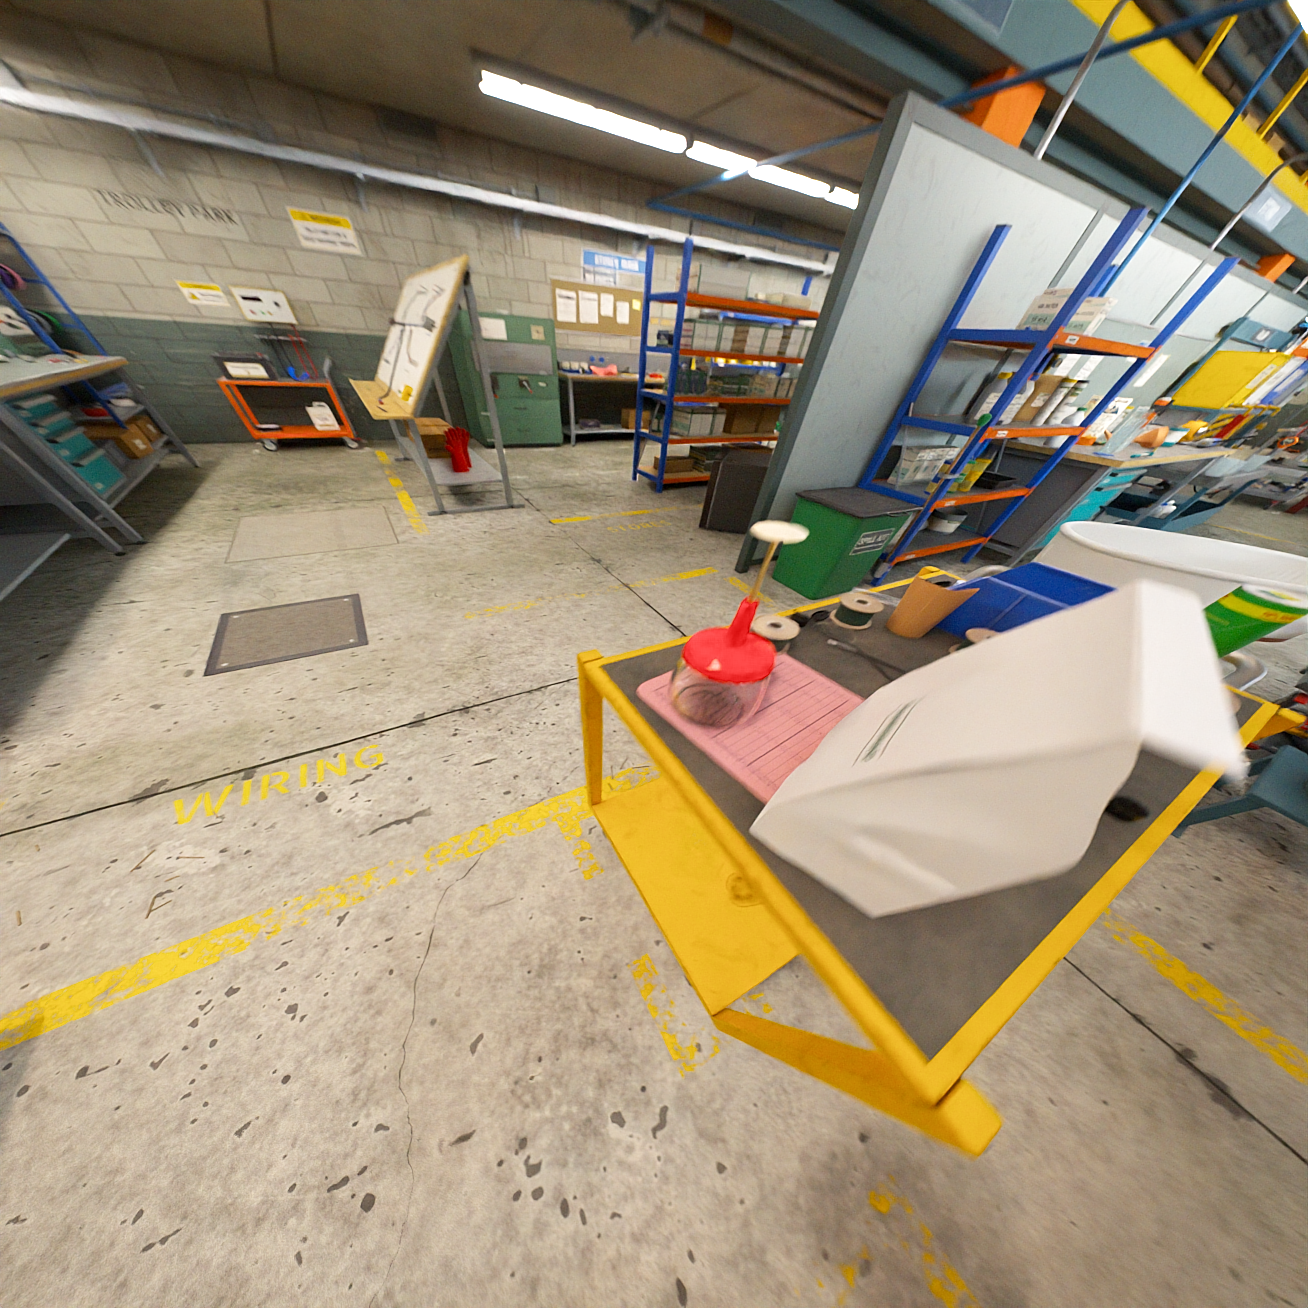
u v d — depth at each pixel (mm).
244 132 2930
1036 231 1633
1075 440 2205
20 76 2472
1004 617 589
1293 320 3291
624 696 491
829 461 2101
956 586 678
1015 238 1615
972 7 1881
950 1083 244
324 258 3510
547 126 3177
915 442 2299
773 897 321
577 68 2463
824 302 1509
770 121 2852
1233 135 3069
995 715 202
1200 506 4104
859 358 1711
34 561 1768
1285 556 1559
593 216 3847
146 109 2719
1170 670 163
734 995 726
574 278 4346
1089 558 1518
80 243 2968
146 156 2837
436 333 2167
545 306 4413
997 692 224
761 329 3087
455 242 3777
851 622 644
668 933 796
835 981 281
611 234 4215
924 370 1861
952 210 1423
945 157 1289
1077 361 2346
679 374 3120
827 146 2681
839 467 2170
